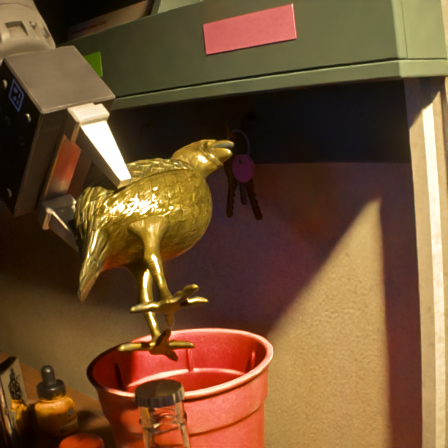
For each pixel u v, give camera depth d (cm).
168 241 46.4
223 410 55.0
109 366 64.3
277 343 68.7
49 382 82.6
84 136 45.1
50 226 51.3
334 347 63.1
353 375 61.9
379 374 59.7
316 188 61.6
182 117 71.6
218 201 71.6
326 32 47.8
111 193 45.2
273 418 71.2
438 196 50.8
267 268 67.9
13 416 78.0
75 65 48.7
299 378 67.2
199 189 48.3
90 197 45.6
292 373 67.9
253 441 58.5
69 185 52.7
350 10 45.9
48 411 81.5
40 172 48.9
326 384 64.7
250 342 65.2
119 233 45.0
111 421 57.3
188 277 77.6
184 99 60.4
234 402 55.5
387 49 44.3
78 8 83.1
